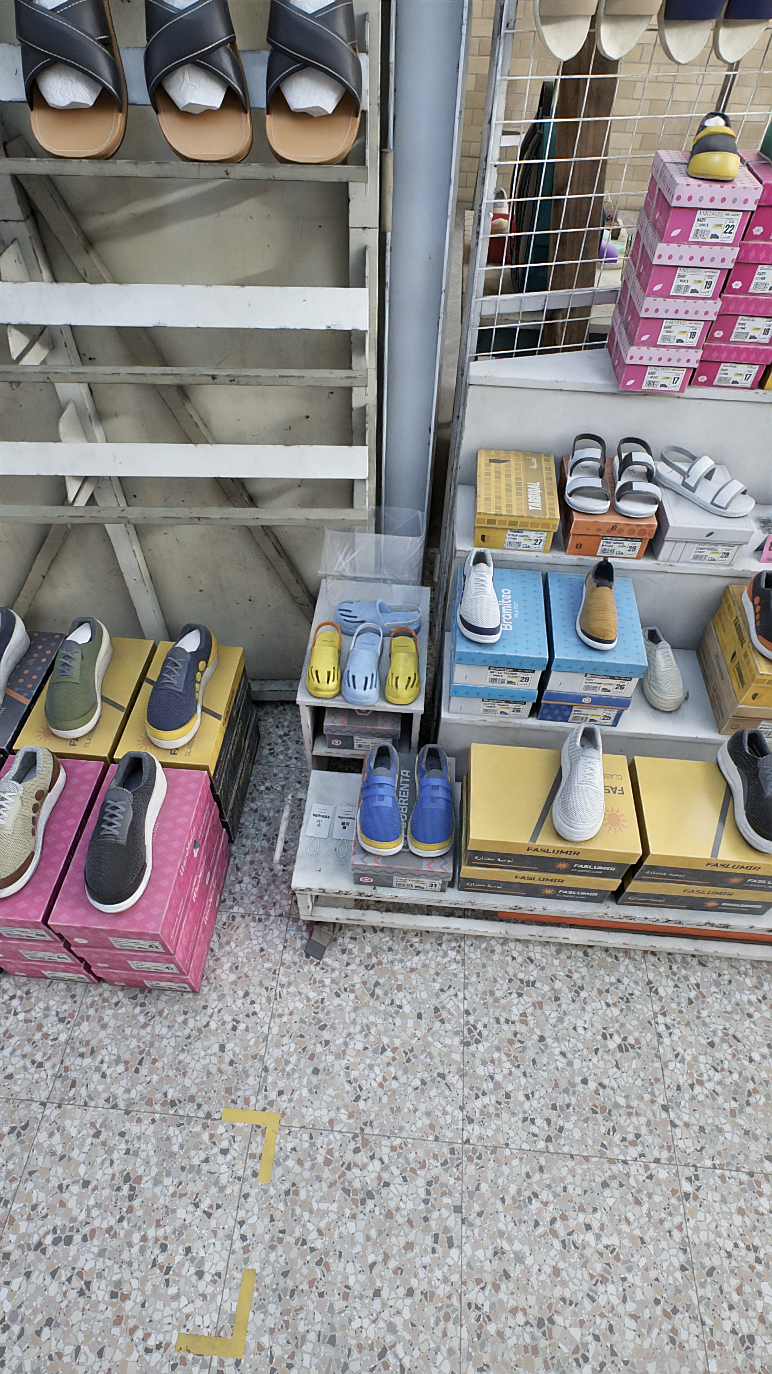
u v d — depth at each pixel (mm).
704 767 1238
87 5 740
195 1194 1232
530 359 1294
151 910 1195
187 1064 1364
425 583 2286
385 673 1382
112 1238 1191
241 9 880
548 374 1258
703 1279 1174
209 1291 1150
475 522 1248
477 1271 1174
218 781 1485
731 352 1187
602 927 1433
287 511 1240
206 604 1683
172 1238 1192
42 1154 1265
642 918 1290
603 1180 1259
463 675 1230
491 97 1025
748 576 1283
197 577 1615
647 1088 1355
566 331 1433
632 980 1486
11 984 1452
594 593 1194
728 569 1275
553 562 1295
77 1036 1391
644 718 1324
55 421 1309
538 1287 1162
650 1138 1302
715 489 1269
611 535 1242
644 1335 1127
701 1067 1381
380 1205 1228
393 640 1412
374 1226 1209
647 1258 1190
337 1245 1191
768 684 1179
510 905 1299
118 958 1292
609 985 1478
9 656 1510
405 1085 1349
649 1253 1194
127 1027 1404
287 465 1209
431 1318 1134
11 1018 1410
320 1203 1228
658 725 1314
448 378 3193
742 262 1087
